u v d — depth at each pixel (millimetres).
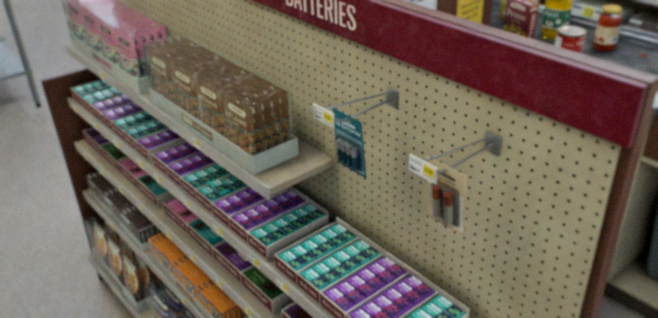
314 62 1530
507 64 1078
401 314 1372
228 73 1675
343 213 1678
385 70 1342
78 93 2340
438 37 1175
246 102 1491
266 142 1578
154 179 2165
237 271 1771
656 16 3830
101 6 2131
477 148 1219
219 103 1591
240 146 1575
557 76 1013
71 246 3041
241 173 1586
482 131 1194
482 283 1352
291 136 1624
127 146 2089
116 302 2716
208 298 1935
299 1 1464
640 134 975
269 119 1538
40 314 2674
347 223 1681
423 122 1309
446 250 1403
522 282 1259
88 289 2789
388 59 1322
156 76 1823
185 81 1700
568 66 992
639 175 2319
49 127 4044
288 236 1604
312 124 1637
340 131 1328
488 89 1128
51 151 3793
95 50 2136
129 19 2053
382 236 1576
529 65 1045
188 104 1724
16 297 2764
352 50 1402
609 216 1058
